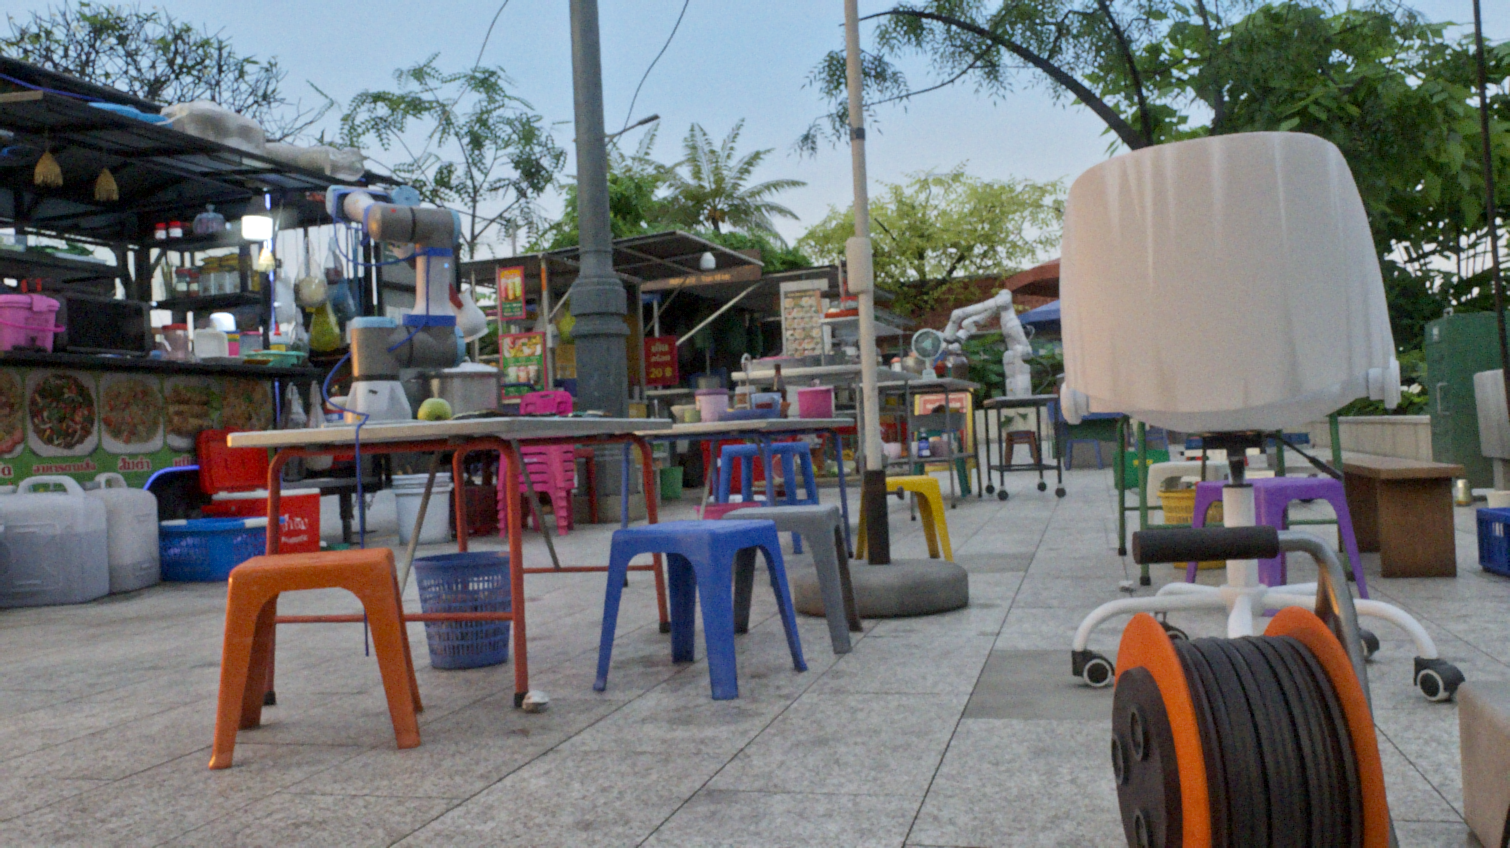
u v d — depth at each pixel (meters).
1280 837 0.884
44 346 4.382
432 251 2.426
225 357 5.275
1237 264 1.822
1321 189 1.789
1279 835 0.884
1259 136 1.800
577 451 7.128
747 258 9.603
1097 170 1.930
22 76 4.680
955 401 8.832
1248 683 0.927
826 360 5.561
